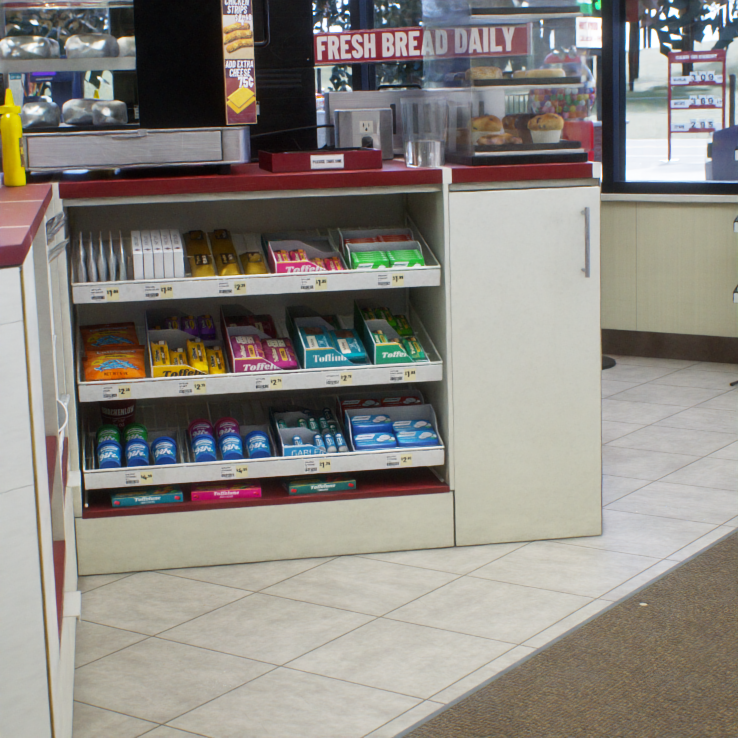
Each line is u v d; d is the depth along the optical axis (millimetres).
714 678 2745
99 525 3461
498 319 3538
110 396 3433
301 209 3843
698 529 3697
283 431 3592
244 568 3497
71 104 3699
